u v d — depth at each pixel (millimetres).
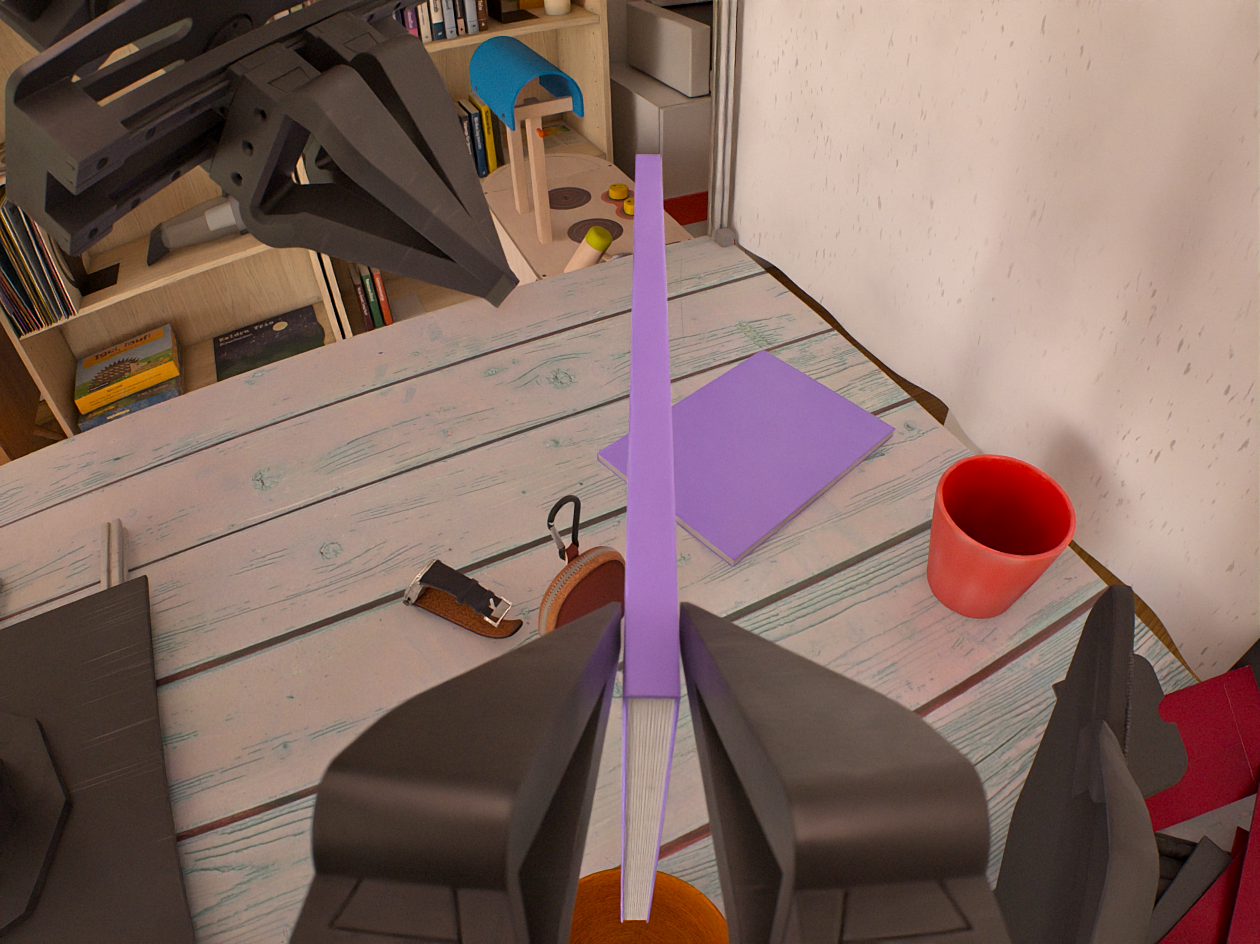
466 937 61
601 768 513
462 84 1991
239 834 473
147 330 2004
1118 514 582
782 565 631
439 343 857
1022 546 595
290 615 604
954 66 571
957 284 685
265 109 170
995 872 445
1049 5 476
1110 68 446
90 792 459
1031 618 583
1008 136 566
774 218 914
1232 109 383
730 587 617
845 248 810
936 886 65
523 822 72
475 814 67
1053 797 283
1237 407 452
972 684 545
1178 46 397
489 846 66
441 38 1632
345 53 188
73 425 1790
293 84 173
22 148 134
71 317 1594
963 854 65
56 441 1959
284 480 713
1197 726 451
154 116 150
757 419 740
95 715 503
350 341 867
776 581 620
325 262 1838
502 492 695
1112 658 271
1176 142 432
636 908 238
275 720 537
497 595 617
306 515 681
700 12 1991
